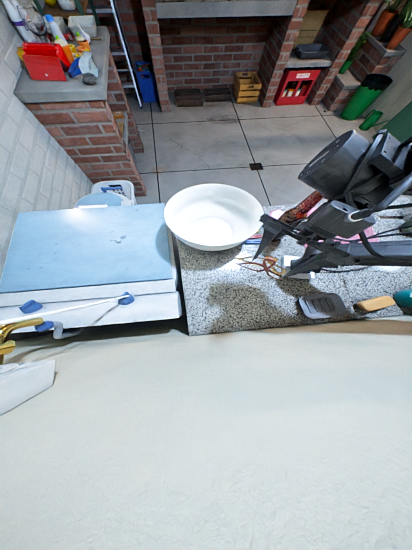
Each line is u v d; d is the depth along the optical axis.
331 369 0.181
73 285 0.475
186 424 0.118
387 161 0.153
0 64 0.764
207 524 0.064
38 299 0.460
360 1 1.484
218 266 0.498
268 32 1.805
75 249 0.513
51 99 0.841
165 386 0.176
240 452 0.092
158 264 0.498
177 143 1.909
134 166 1.343
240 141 1.929
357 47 1.790
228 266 0.498
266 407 0.128
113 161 1.231
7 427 0.132
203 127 2.008
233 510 0.067
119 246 0.518
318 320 0.447
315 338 0.310
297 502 0.068
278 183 1.717
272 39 1.763
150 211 0.563
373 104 1.983
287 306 0.459
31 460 0.099
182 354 0.284
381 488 0.070
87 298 0.462
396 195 0.103
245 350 0.275
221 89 2.200
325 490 0.071
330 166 0.170
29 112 0.882
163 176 1.737
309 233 0.237
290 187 1.700
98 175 1.345
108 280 0.480
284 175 1.755
